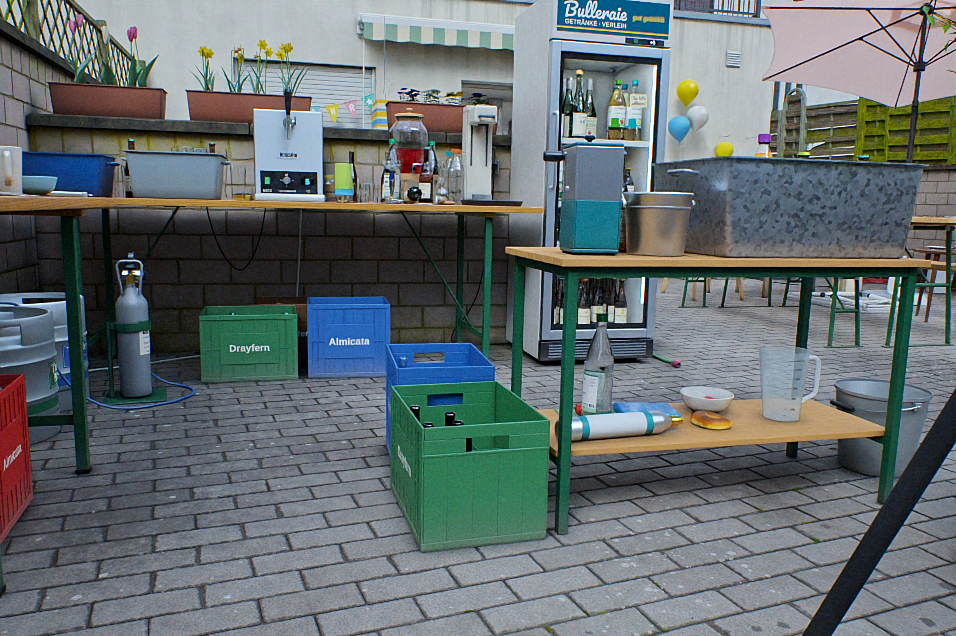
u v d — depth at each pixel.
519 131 3.930
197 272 3.827
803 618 1.456
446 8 7.813
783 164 1.805
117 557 1.644
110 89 3.615
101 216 3.677
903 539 1.820
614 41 3.509
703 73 8.633
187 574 1.573
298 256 3.889
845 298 6.157
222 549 1.689
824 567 1.667
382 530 1.807
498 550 1.715
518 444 1.717
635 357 3.797
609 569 1.636
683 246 1.846
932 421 2.880
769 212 1.825
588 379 1.997
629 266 1.718
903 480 0.824
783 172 1.810
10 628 1.363
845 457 2.312
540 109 3.606
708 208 1.883
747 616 1.459
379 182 3.982
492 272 4.213
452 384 2.068
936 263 4.813
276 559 1.648
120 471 2.156
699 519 1.911
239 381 3.239
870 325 5.298
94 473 2.135
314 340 3.312
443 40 7.612
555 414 2.110
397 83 7.809
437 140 3.983
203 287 3.848
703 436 1.936
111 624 1.387
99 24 5.420
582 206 1.781
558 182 3.560
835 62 7.384
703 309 5.957
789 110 11.261
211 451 2.344
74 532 1.758
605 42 3.501
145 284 3.777
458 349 2.447
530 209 3.421
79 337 2.073
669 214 1.796
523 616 1.442
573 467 2.273
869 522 1.916
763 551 1.738
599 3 3.463
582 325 3.704
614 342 3.755
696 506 1.995
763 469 2.292
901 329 1.962
